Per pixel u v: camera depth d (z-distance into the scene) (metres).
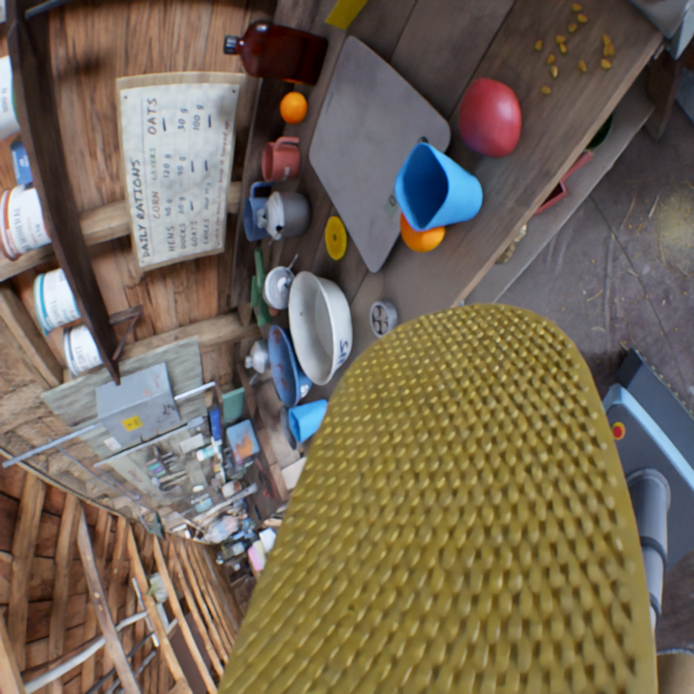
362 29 0.367
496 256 0.321
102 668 1.387
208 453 1.958
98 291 0.597
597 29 0.136
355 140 0.419
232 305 1.057
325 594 0.058
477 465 0.065
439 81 0.300
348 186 0.458
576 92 0.181
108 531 1.750
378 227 0.425
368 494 0.073
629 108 0.410
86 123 0.366
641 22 0.097
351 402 0.103
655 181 0.516
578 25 0.150
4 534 0.568
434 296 0.398
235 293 1.017
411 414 0.087
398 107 0.337
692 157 0.379
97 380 0.814
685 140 0.383
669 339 0.580
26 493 0.778
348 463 0.083
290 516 0.077
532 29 0.189
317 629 0.052
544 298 0.964
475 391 0.082
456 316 0.113
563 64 0.180
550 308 0.951
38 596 0.758
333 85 0.426
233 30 0.450
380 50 0.354
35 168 0.214
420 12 0.282
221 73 0.452
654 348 0.632
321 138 0.488
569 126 0.199
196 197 0.646
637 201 0.589
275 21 0.418
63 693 0.704
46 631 0.748
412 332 0.118
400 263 0.437
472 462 0.067
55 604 0.900
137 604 2.604
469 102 0.223
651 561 0.353
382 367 0.109
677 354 0.560
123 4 0.254
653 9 0.078
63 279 0.426
